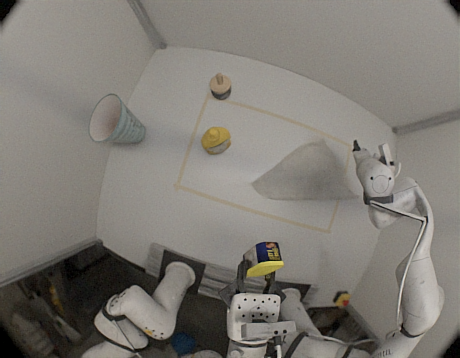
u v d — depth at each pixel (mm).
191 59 624
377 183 240
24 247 182
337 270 605
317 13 284
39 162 258
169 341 1285
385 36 220
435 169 336
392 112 517
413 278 119
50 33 116
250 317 223
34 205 248
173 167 614
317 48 431
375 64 350
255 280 565
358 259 606
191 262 560
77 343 591
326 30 334
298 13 314
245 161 614
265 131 617
